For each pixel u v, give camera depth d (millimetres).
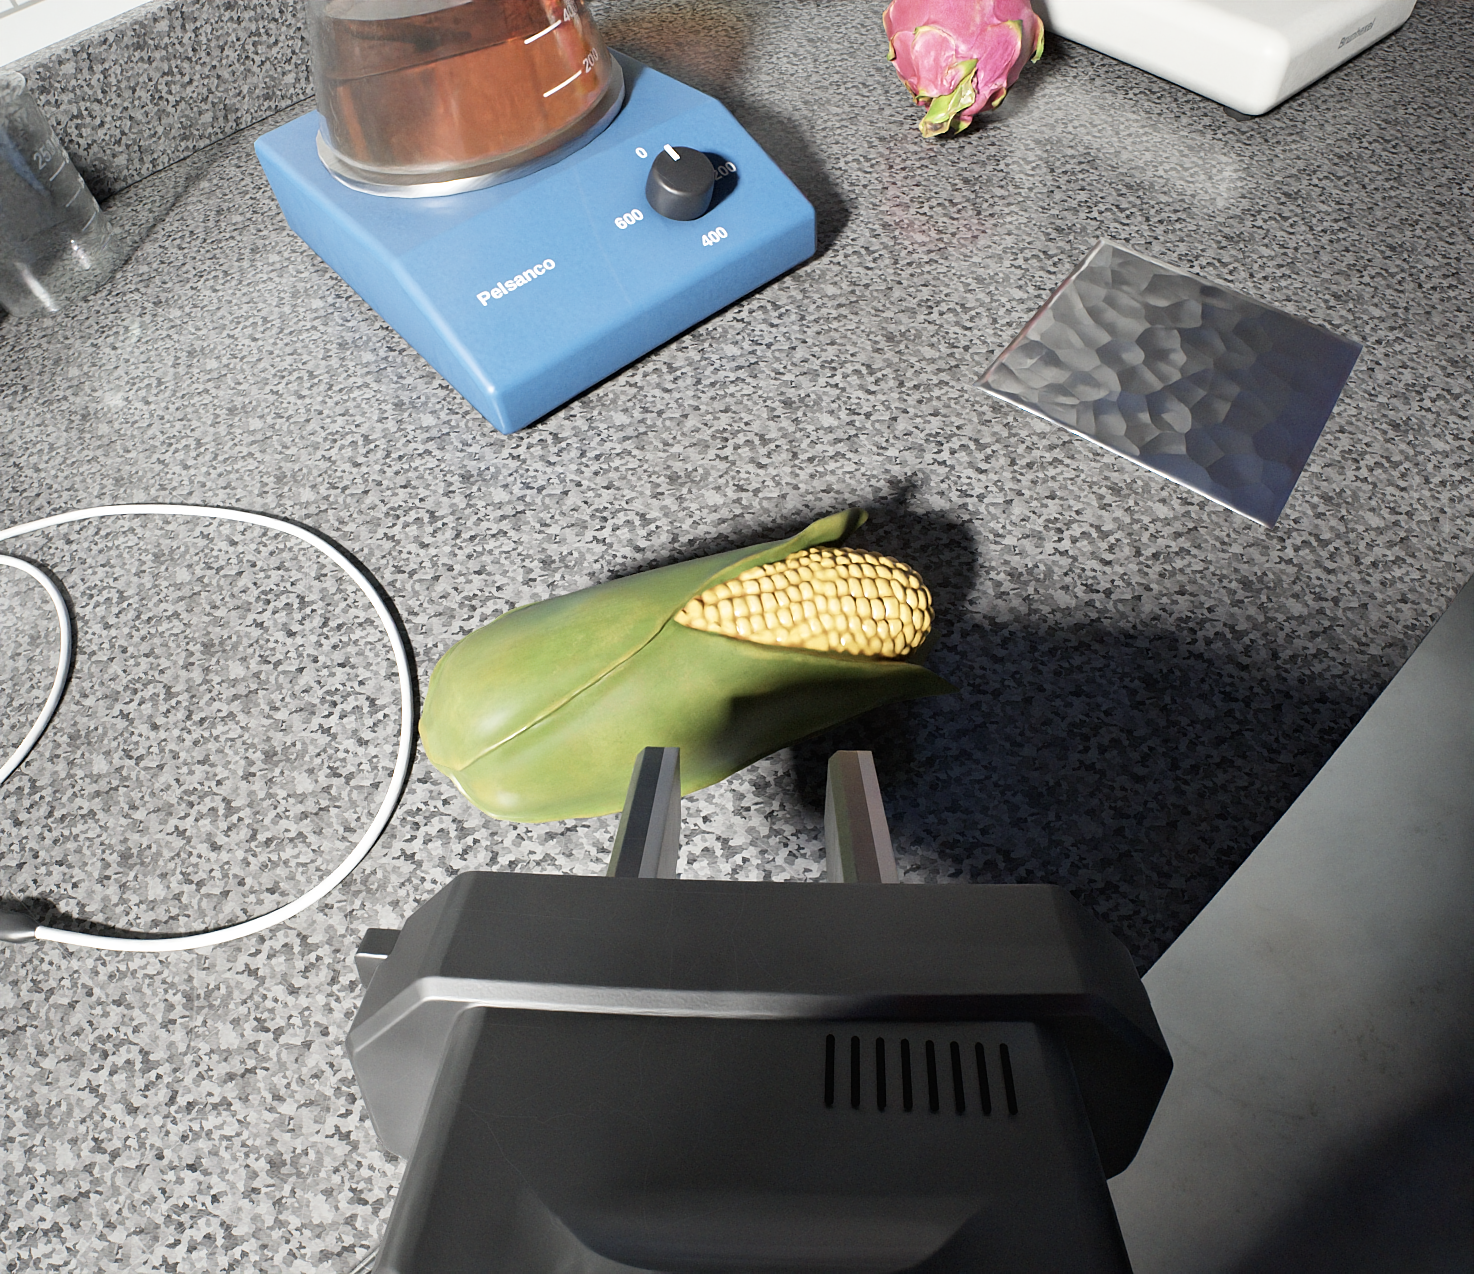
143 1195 224
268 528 348
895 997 122
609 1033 120
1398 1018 1009
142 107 487
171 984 255
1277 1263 890
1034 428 344
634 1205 98
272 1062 242
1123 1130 132
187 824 283
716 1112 109
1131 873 253
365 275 375
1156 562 308
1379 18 454
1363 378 348
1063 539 316
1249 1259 896
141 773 294
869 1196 99
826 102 485
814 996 122
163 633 325
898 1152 104
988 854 260
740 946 130
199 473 369
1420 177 421
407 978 129
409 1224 96
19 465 384
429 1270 91
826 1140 105
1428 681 1242
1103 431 341
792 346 378
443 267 341
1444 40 497
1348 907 1087
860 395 360
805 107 484
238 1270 213
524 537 335
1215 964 1070
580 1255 91
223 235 467
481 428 367
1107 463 333
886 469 339
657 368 377
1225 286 382
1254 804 260
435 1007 125
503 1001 123
